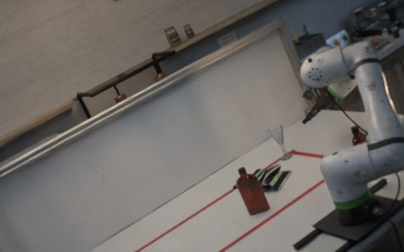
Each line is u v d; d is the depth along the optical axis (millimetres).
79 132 2863
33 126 3454
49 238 2875
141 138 3053
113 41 3786
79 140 2913
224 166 3431
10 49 3503
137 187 3057
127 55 3834
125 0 3804
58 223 2888
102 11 3741
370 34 4348
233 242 2429
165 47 3947
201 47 4051
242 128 3305
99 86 3748
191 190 3148
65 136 2834
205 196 2996
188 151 3173
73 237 2924
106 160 2977
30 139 3579
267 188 2741
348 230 2091
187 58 4010
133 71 3470
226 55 3187
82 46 3699
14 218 2791
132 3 3826
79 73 3702
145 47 3885
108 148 2976
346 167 2045
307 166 2815
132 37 3841
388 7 4218
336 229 2133
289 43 3368
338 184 2069
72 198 2912
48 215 2865
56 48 3627
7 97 3514
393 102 3998
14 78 3525
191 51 4020
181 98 3139
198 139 3197
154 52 3915
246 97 3311
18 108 3547
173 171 3146
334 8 4534
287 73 3415
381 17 4754
